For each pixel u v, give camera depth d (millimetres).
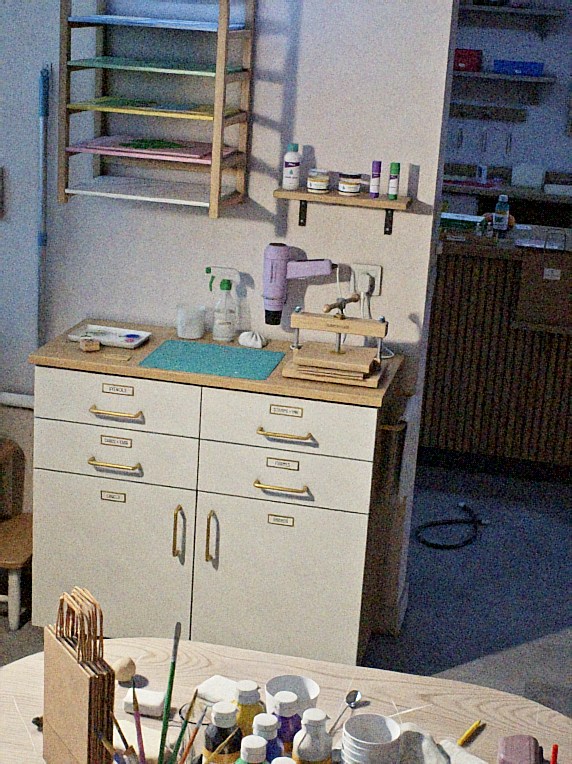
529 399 5315
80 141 3895
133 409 3601
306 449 3526
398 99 3674
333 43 3672
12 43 3863
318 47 3683
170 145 3690
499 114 7031
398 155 3712
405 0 3603
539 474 5425
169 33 3760
